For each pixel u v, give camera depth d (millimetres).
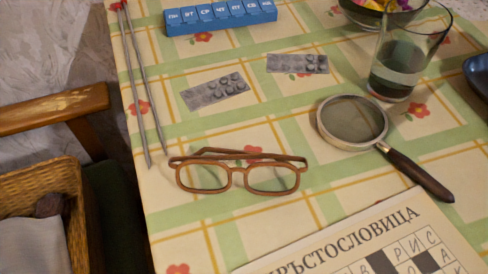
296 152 427
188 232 370
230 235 369
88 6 662
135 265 685
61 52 711
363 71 506
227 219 378
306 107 467
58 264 671
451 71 507
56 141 873
